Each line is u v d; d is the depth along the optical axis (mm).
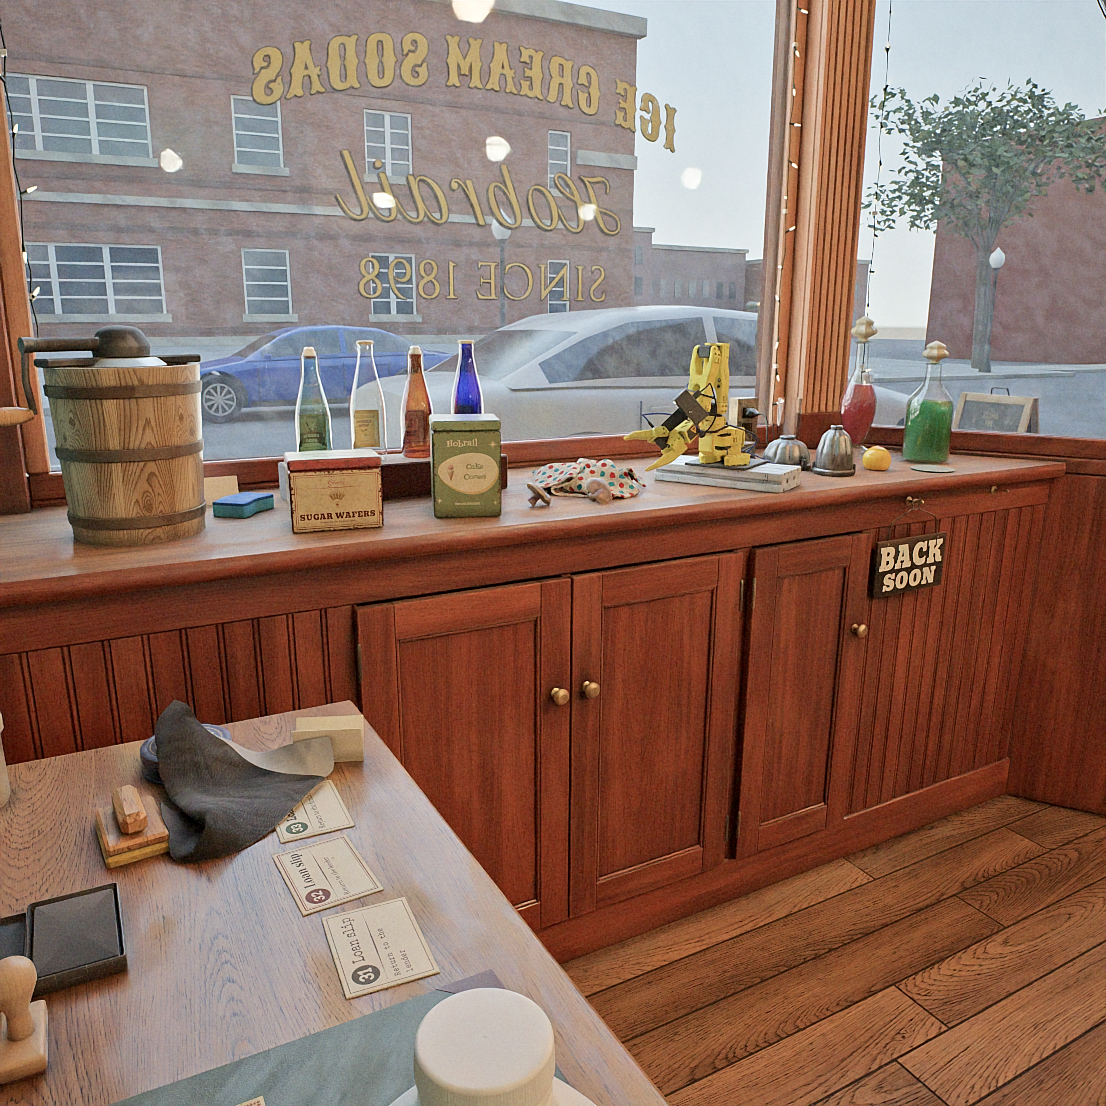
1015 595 2295
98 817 879
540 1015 259
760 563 1809
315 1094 545
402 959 711
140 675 1299
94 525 1343
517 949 726
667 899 1920
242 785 976
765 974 1792
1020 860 2172
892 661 2113
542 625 1590
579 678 1655
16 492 1579
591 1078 599
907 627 2112
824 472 2001
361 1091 547
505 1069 240
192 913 767
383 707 1476
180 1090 546
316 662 1425
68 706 1261
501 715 1601
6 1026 616
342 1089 549
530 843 1697
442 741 1554
